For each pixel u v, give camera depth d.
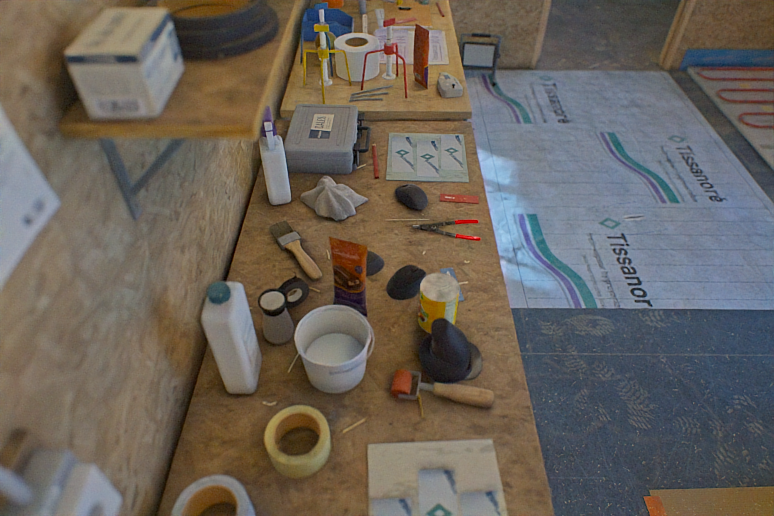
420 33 1.729
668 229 2.534
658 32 4.205
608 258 2.391
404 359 1.045
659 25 4.305
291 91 1.819
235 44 0.712
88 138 0.663
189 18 0.699
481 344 1.071
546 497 0.858
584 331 2.100
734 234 2.510
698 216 2.603
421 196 1.360
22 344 0.545
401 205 1.385
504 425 0.946
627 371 1.970
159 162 0.723
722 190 2.751
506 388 1.000
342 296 1.089
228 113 0.613
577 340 2.069
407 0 2.440
